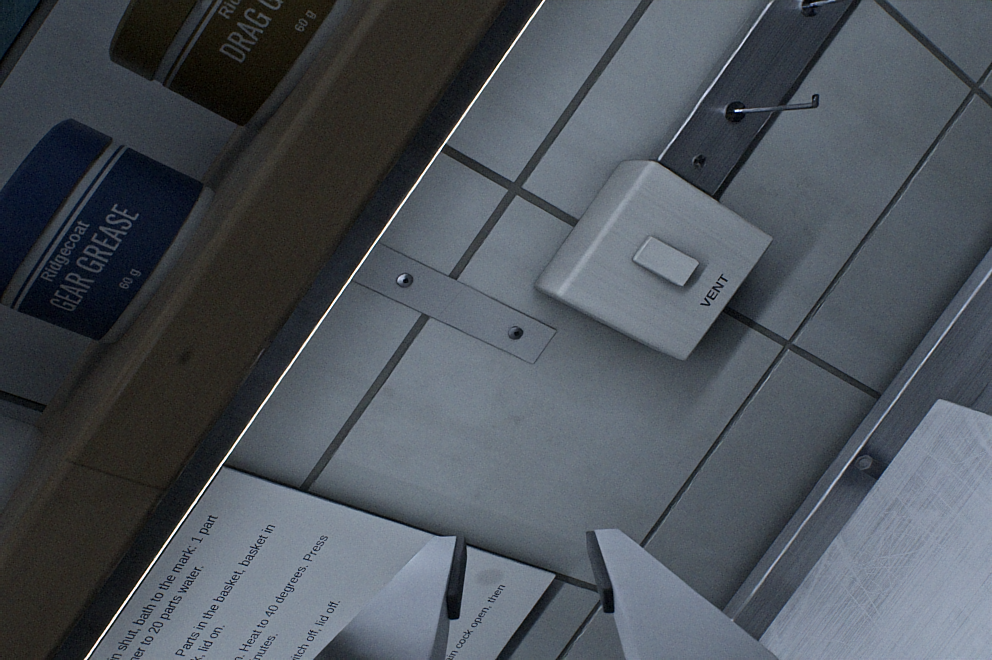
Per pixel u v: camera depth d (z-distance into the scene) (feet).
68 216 0.662
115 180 0.687
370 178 0.601
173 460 0.612
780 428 1.589
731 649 0.398
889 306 1.593
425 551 0.574
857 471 1.616
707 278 1.308
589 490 1.476
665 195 1.237
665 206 1.243
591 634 1.579
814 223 1.472
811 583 0.936
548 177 1.271
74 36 1.004
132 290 0.695
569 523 1.482
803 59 1.329
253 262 0.590
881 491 0.928
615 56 1.250
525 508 1.440
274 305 0.604
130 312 0.708
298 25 0.676
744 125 1.328
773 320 1.505
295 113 0.582
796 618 0.927
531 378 1.366
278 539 1.257
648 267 1.250
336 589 1.317
